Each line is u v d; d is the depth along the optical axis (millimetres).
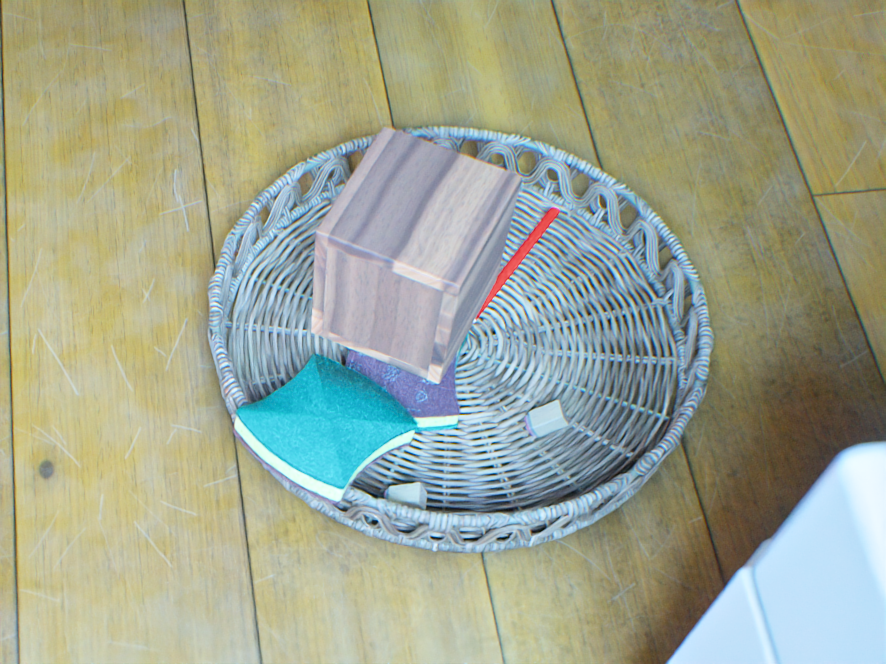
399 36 1301
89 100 1265
